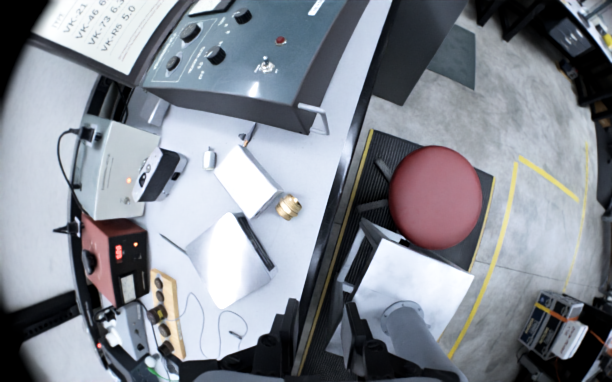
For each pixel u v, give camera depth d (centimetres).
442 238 59.8
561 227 114.5
